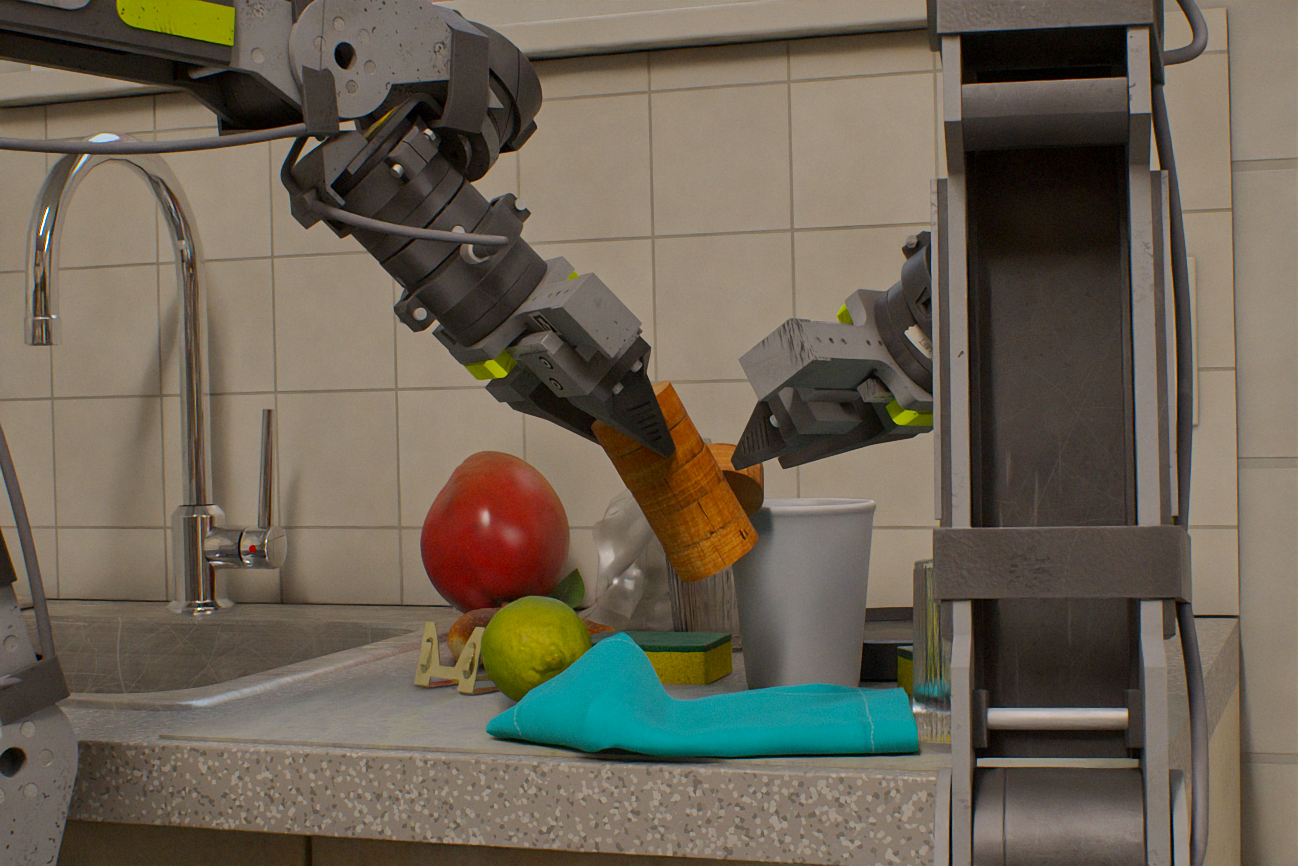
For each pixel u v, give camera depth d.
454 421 1.584
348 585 1.618
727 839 0.881
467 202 0.939
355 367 1.611
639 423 0.962
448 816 0.925
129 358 1.681
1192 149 1.393
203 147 0.834
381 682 1.162
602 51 1.526
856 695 0.971
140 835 1.028
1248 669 1.397
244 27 0.859
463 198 0.938
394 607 1.564
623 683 0.940
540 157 1.554
